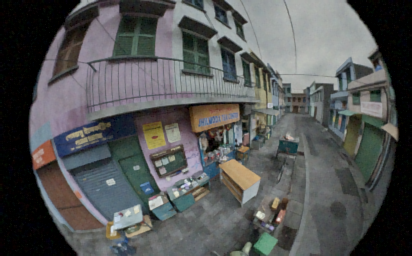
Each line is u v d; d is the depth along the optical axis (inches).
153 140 69.80
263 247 26.01
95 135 34.49
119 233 25.26
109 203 39.90
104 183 40.93
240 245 39.30
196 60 89.20
